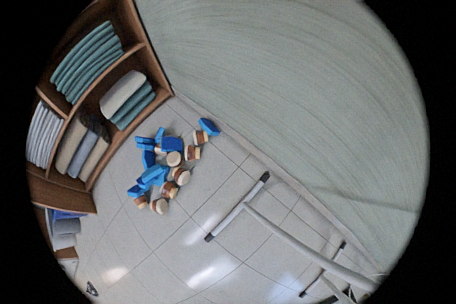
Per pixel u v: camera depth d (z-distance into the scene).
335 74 0.101
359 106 0.099
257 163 0.522
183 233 0.422
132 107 0.575
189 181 0.507
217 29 0.165
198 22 0.166
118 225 0.417
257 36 0.138
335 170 0.221
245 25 0.130
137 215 0.447
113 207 0.456
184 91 0.566
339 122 0.147
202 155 0.548
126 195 0.485
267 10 0.086
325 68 0.107
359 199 0.186
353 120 0.121
